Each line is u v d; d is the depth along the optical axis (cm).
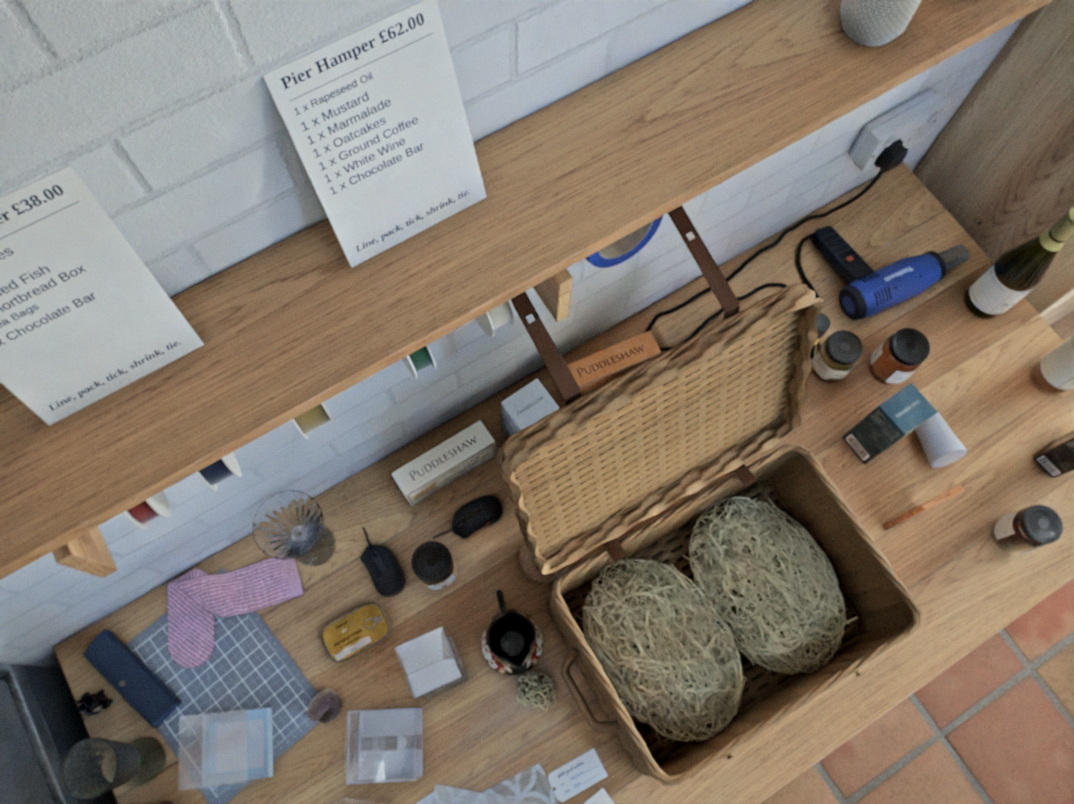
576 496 117.5
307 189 79.3
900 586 124.5
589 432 107.2
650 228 108.1
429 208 82.2
